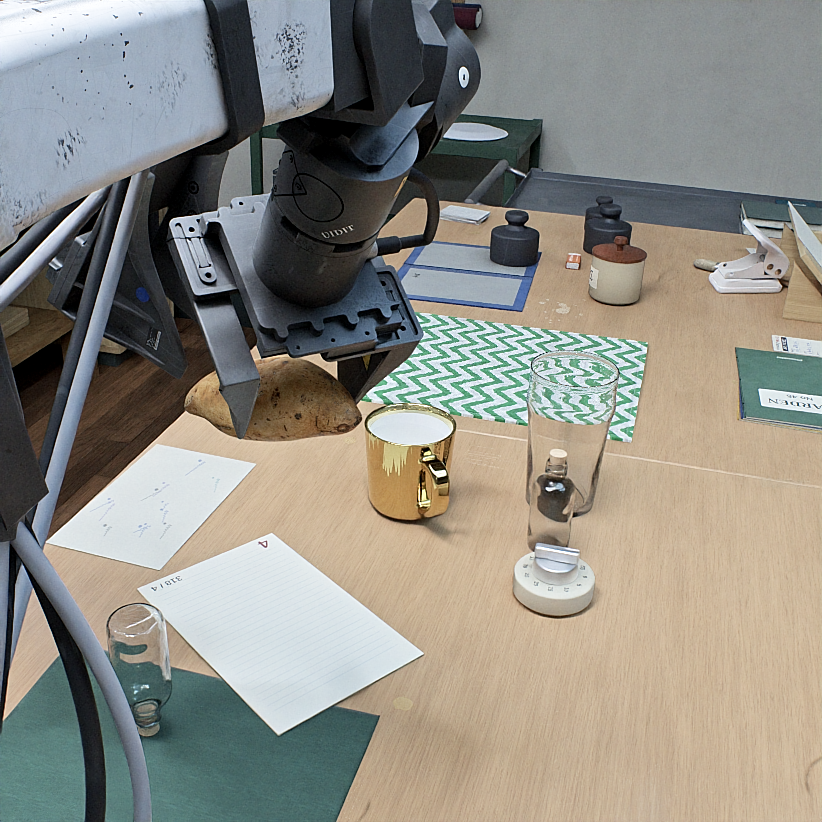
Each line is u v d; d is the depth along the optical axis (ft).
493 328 4.565
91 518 3.079
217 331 1.688
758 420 3.817
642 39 9.565
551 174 7.956
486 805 2.143
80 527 3.033
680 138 9.874
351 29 1.225
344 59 1.228
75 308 1.866
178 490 3.244
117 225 1.167
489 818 2.112
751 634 2.688
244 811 2.104
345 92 1.249
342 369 1.957
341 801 2.139
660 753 2.292
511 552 3.002
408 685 2.473
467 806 2.139
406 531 3.085
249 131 1.121
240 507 3.173
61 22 0.874
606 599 2.810
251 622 2.656
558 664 2.560
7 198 0.836
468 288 5.038
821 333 4.691
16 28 0.838
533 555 2.857
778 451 3.627
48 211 0.899
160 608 2.693
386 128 1.437
